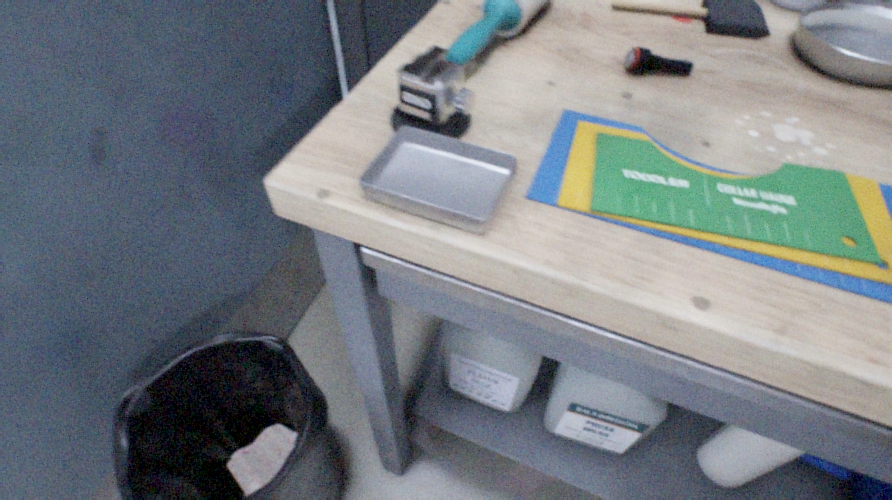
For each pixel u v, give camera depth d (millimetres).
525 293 343
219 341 766
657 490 866
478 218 324
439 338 1085
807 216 343
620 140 399
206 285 906
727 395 385
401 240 357
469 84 463
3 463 634
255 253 1023
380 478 1060
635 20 553
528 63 489
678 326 303
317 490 817
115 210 677
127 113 650
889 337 287
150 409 736
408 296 476
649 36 528
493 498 1035
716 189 361
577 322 350
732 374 324
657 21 551
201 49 733
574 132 412
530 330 432
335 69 1100
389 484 1052
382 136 410
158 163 722
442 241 338
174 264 814
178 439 780
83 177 619
